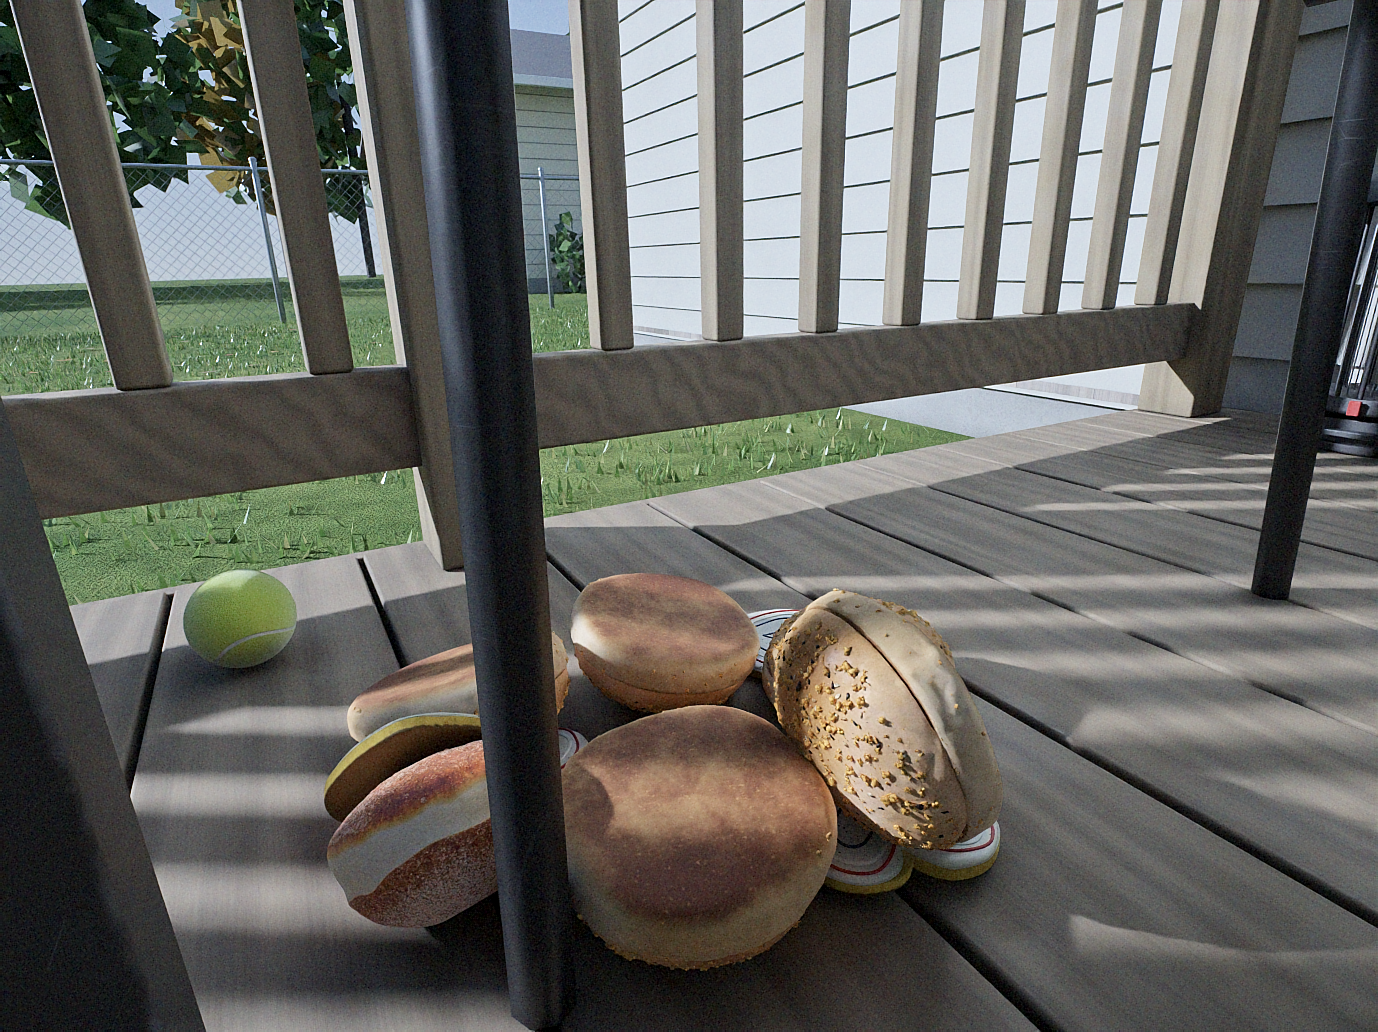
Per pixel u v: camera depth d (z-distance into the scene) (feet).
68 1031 0.599
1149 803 1.201
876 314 6.373
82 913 0.581
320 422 1.982
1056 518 2.494
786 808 0.963
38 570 0.570
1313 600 1.874
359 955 0.970
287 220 1.831
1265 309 3.930
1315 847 1.103
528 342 0.652
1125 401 4.641
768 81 7.073
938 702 0.892
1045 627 1.768
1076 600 1.902
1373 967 0.920
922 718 0.892
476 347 0.626
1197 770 1.272
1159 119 4.197
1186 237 3.761
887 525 2.464
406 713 1.125
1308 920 0.986
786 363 2.659
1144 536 2.319
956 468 3.104
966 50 5.184
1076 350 3.423
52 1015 0.590
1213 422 3.800
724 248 2.425
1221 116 3.537
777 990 0.909
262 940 0.996
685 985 0.918
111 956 0.600
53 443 1.723
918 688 0.898
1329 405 3.179
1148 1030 0.852
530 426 0.671
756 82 7.234
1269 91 3.463
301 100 1.779
